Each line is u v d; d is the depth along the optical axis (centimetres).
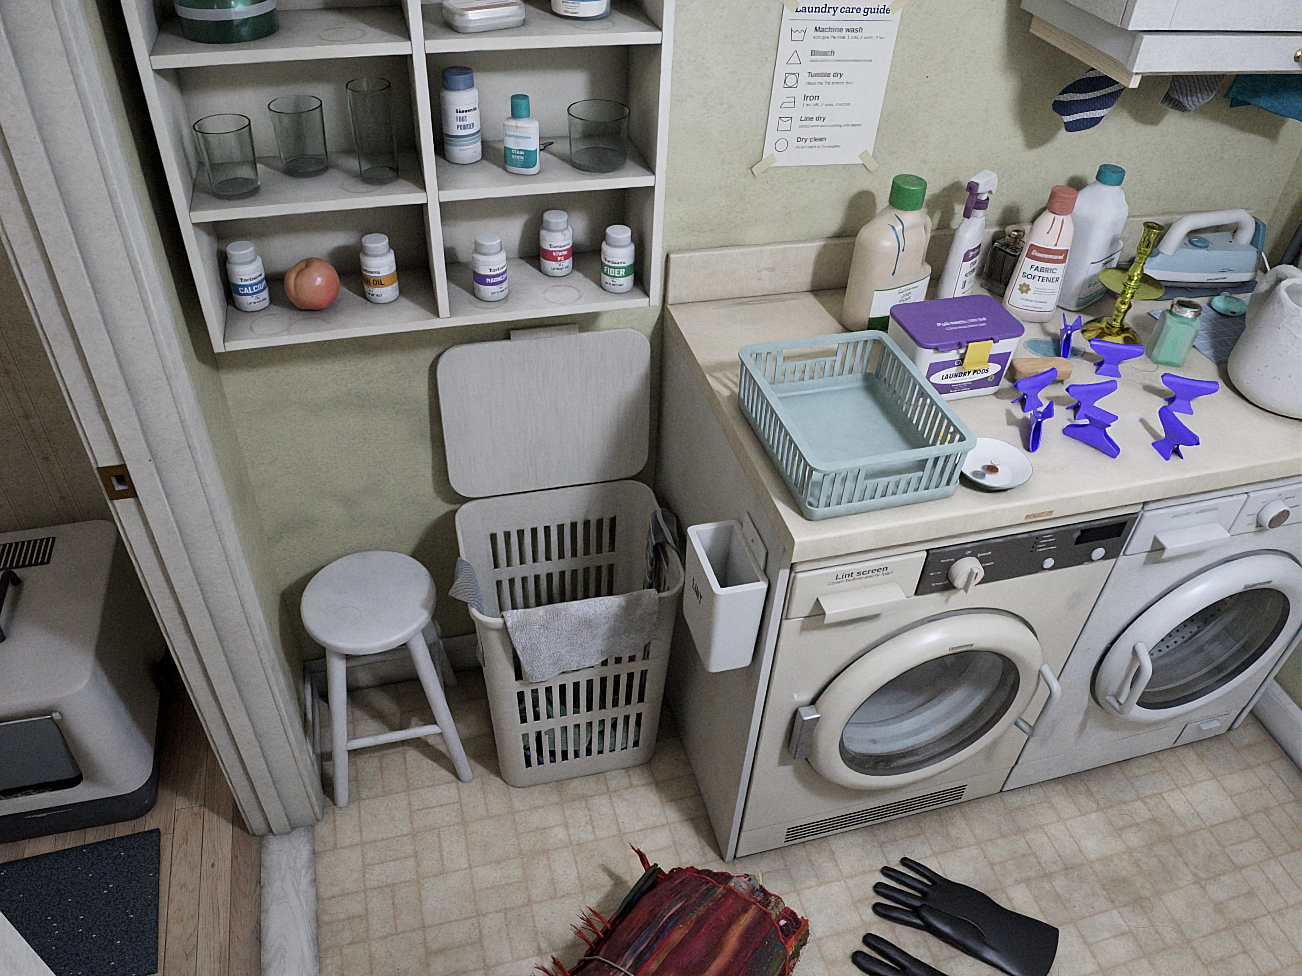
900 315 155.6
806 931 171.7
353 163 143.1
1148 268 192.1
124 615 194.2
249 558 168.6
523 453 187.6
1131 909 191.8
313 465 182.5
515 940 182.2
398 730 216.0
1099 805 209.6
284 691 175.0
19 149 103.2
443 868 192.2
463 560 177.7
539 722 191.7
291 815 193.6
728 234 174.8
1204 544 160.5
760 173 168.7
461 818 200.7
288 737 179.1
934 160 176.2
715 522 154.9
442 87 144.7
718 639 150.5
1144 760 218.9
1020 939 184.6
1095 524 154.1
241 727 171.6
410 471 189.5
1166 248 190.0
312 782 192.3
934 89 167.0
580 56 147.2
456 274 160.6
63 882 183.7
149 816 196.7
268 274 155.9
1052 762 206.9
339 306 151.5
